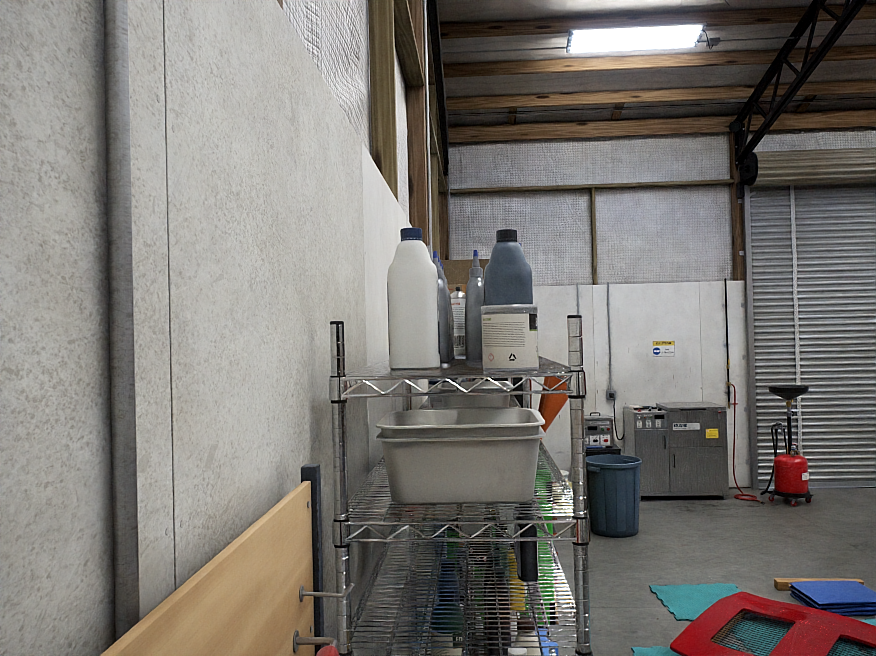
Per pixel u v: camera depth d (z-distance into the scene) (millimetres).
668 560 5625
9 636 439
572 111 7994
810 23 6485
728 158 8249
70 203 518
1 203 442
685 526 6578
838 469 7978
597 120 8337
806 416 8000
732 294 8106
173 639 567
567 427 8186
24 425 459
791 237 8022
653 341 8145
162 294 667
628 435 7870
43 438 479
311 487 1044
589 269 8320
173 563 676
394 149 2975
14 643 444
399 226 2832
